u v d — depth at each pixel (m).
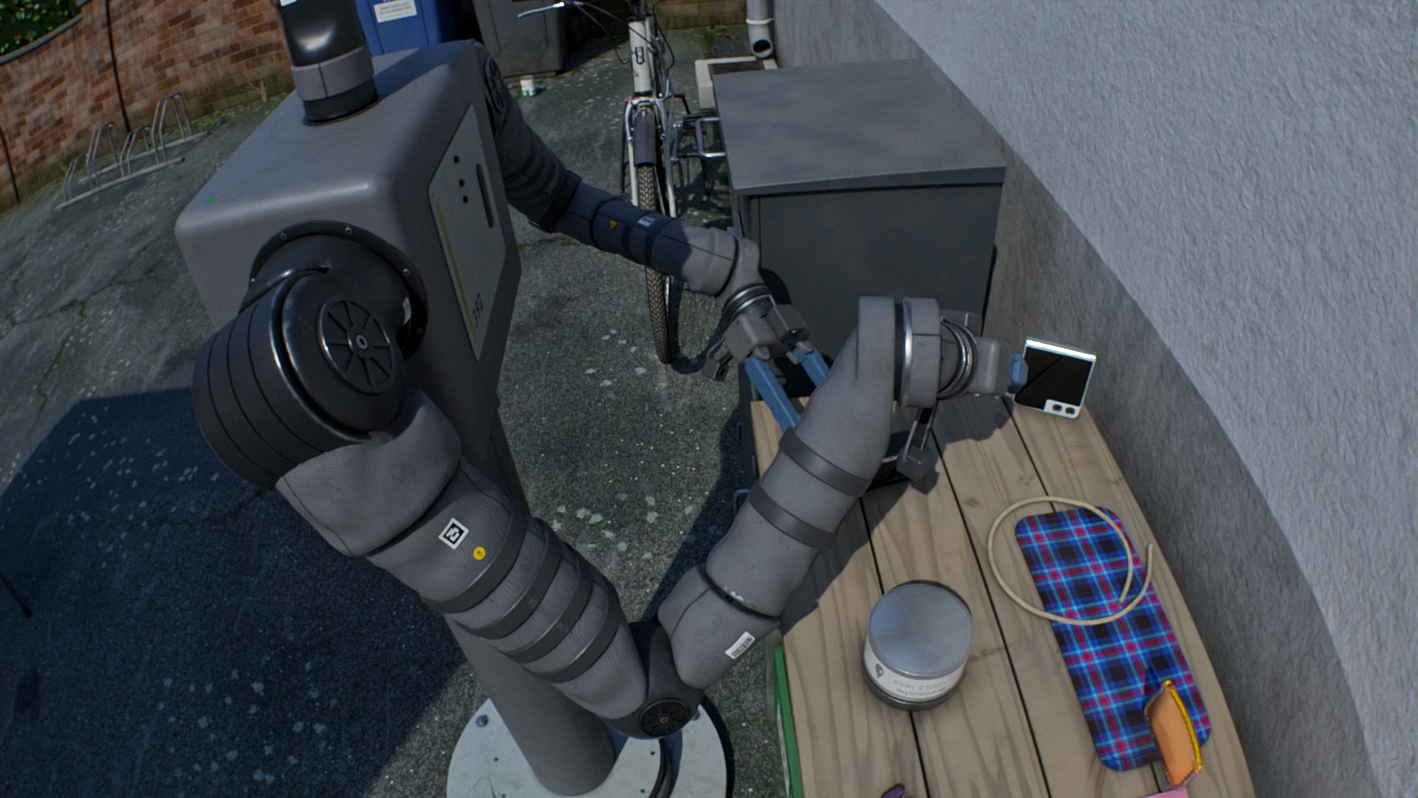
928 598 0.722
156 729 1.519
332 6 0.508
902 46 1.746
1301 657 0.578
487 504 0.515
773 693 1.459
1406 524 0.429
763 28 3.933
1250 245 0.644
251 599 1.817
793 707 0.726
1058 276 1.106
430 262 0.548
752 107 1.227
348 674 1.657
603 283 2.733
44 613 1.750
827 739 0.699
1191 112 0.703
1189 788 0.609
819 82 1.287
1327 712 0.518
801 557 0.608
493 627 0.526
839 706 0.723
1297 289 0.578
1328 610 0.541
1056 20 0.971
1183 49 0.687
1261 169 0.602
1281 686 0.607
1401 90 0.358
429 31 4.114
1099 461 0.922
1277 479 0.633
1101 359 0.998
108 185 4.274
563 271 2.810
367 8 3.964
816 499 0.596
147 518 2.036
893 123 1.138
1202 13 0.630
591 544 1.904
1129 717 0.673
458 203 0.621
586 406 2.271
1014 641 0.755
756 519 0.612
